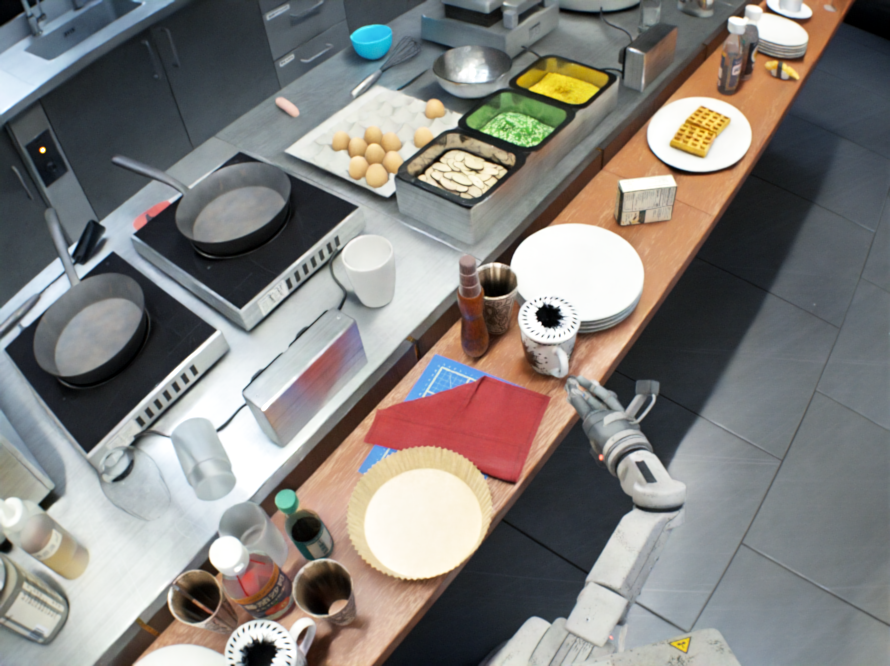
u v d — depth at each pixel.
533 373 1.097
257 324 1.144
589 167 1.346
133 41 2.169
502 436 1.026
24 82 1.944
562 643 0.636
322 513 0.974
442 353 1.137
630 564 0.672
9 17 2.150
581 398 0.889
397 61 1.614
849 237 2.394
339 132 1.371
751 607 1.603
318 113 1.535
